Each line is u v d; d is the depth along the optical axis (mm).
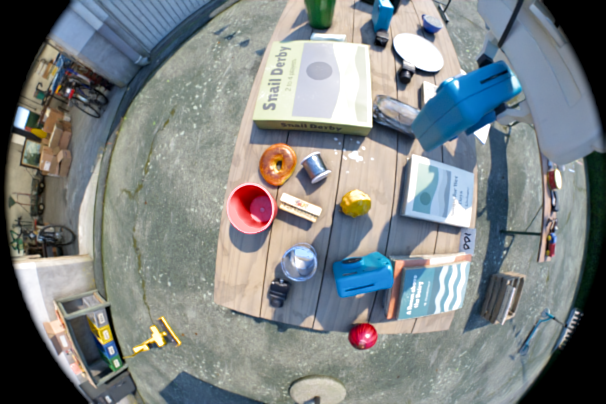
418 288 337
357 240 445
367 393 977
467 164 438
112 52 1054
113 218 1355
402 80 465
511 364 728
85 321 922
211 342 1141
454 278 330
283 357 1090
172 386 1085
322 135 481
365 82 424
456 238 419
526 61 56
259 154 489
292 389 982
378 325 412
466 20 1299
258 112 437
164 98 1437
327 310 430
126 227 1321
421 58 480
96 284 1314
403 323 406
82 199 1470
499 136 1126
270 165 457
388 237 441
